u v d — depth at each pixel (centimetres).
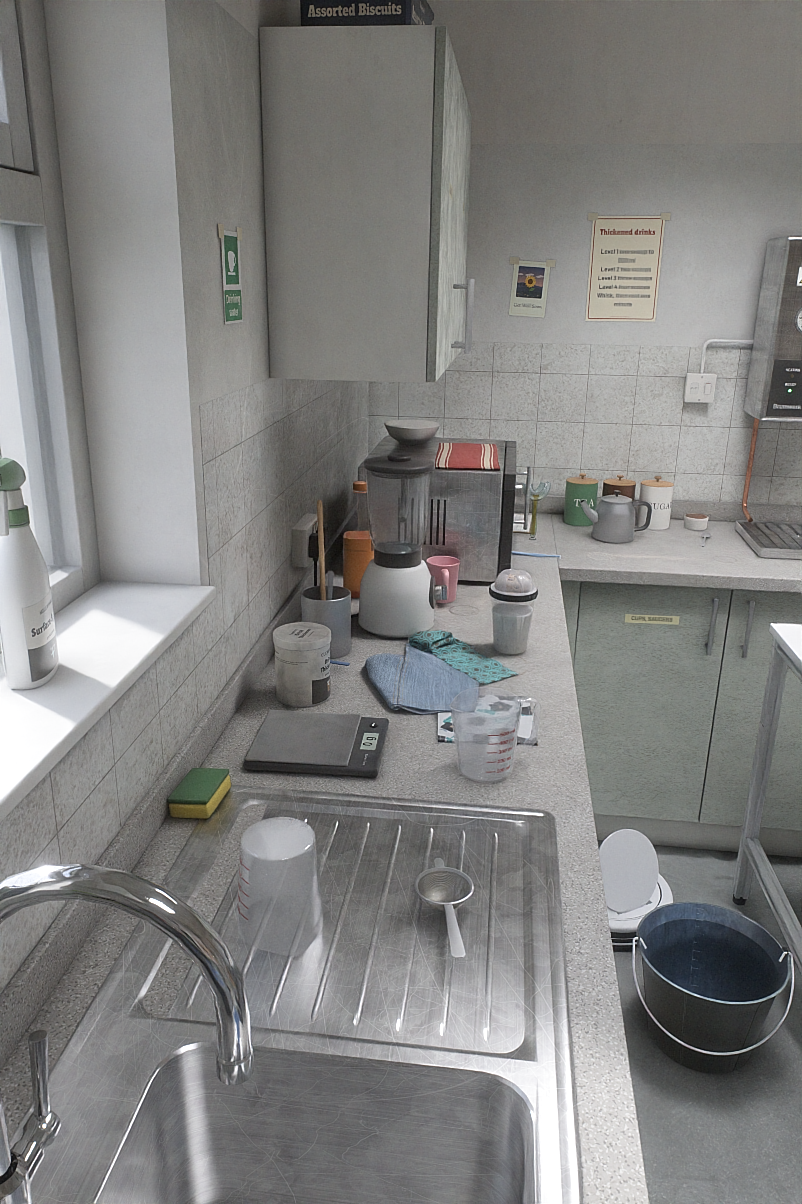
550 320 283.9
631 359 284.7
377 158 160.4
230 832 126.2
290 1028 94.1
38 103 117.9
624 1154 80.9
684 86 259.2
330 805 132.6
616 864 239.6
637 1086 196.7
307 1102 91.9
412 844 124.9
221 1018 60.6
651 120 262.9
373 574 193.4
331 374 173.7
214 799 129.9
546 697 168.8
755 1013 191.8
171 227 125.2
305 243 166.5
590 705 261.1
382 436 302.1
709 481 294.1
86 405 135.0
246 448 162.7
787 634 224.0
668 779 265.8
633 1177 78.8
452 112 174.7
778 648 227.3
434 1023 95.0
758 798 243.8
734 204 267.4
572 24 257.5
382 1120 91.4
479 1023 95.1
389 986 99.9
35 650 104.5
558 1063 89.6
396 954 104.6
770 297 261.6
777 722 235.4
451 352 210.2
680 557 256.8
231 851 122.0
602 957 104.2
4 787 85.5
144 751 122.9
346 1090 90.9
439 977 101.3
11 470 99.0
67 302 128.1
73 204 125.8
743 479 292.6
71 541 135.9
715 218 269.2
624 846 241.3
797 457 288.4
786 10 250.6
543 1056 90.5
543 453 297.5
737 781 263.4
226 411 150.0
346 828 128.3
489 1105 89.2
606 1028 94.3
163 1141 90.1
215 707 149.2
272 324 172.0
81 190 125.1
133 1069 88.2
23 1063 89.0
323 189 163.1
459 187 205.5
